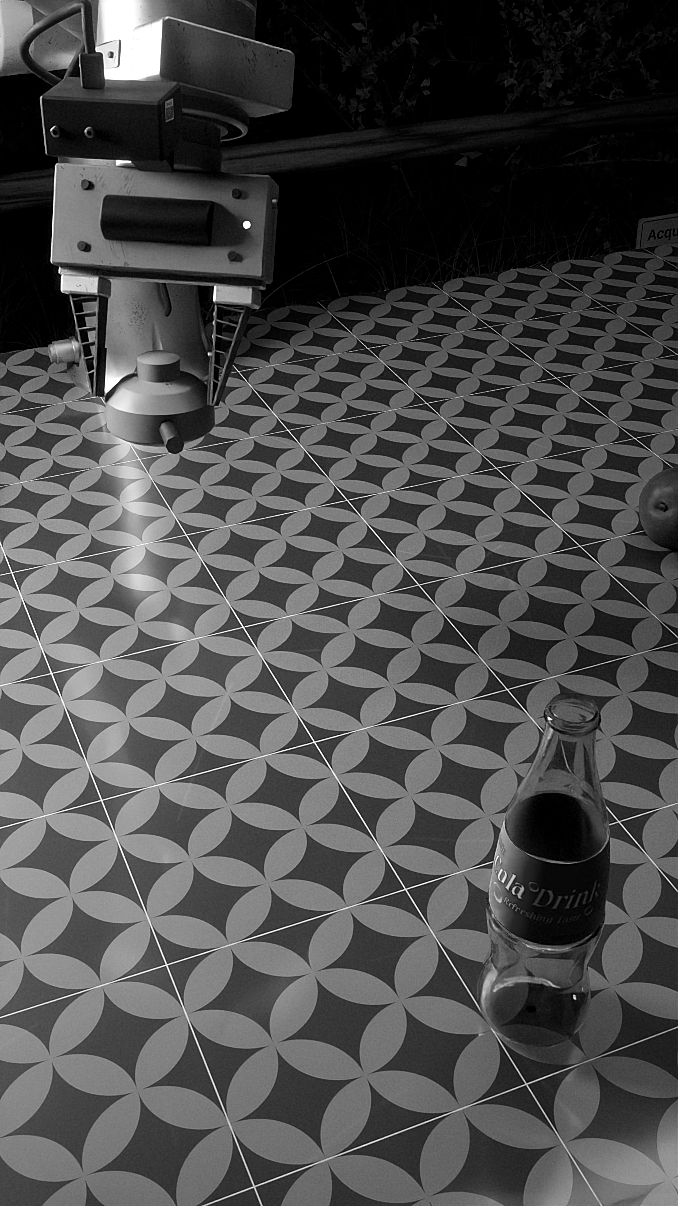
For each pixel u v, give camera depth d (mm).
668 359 1425
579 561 1100
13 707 950
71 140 726
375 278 3625
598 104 2403
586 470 1226
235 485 1210
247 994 739
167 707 948
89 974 752
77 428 1307
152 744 915
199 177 842
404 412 1328
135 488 1208
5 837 842
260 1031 719
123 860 825
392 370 1409
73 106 716
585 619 1032
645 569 1089
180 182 844
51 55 1179
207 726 930
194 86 791
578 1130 668
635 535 1132
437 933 774
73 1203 638
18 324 3496
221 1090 689
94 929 779
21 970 755
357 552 1115
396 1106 680
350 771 890
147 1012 730
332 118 5188
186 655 999
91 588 1074
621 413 1321
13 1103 684
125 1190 643
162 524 1155
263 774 889
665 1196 638
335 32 3969
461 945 766
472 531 1140
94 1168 653
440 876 811
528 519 1156
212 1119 675
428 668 982
